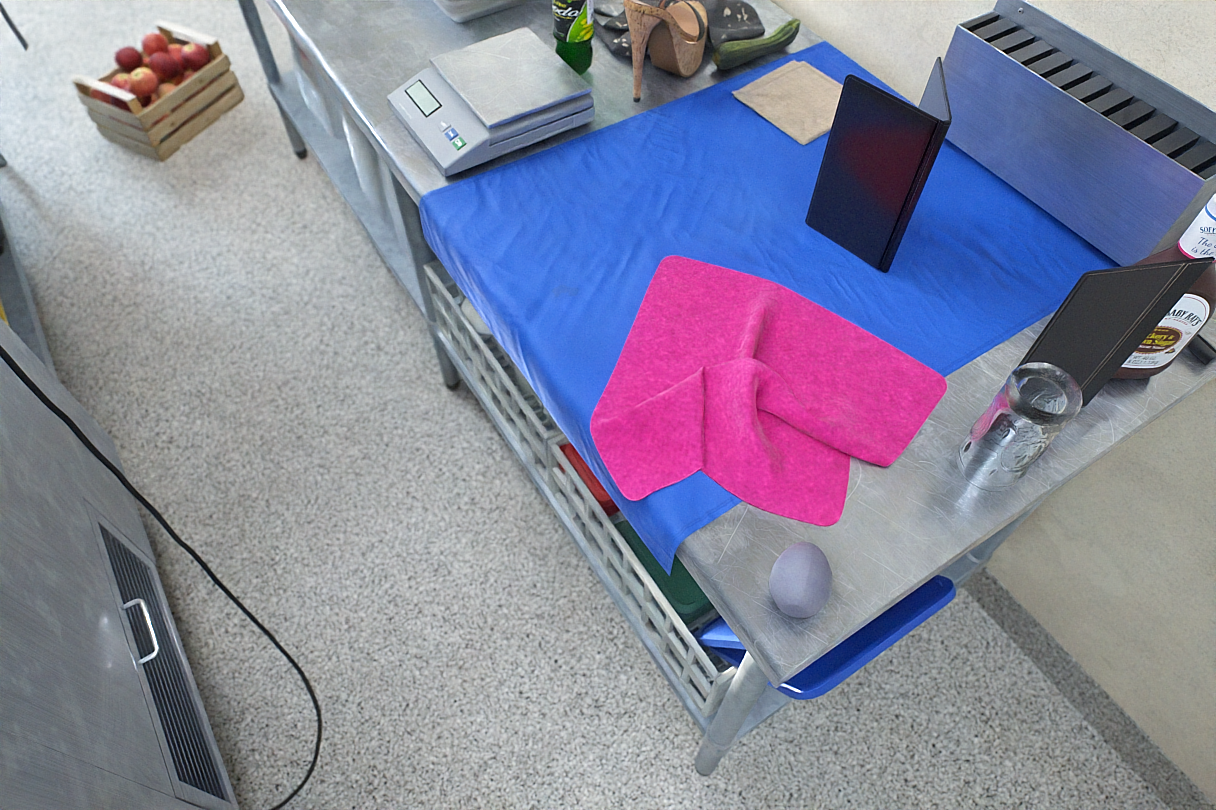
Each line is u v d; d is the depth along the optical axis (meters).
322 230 2.367
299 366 2.080
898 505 0.861
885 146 0.937
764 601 0.797
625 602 1.445
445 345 1.784
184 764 1.189
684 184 1.150
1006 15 1.100
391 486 1.884
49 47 2.876
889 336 0.994
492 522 1.835
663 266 1.053
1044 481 0.880
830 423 0.887
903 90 1.310
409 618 1.704
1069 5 1.027
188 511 1.838
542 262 1.057
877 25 1.297
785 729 1.588
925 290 1.039
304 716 1.587
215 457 1.921
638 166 1.171
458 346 1.753
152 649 1.303
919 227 1.107
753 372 0.908
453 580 1.754
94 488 1.415
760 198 1.135
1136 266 0.736
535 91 1.168
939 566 0.822
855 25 1.335
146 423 1.972
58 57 2.842
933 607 1.088
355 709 1.596
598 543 1.499
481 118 1.133
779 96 1.266
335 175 2.100
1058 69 1.045
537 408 1.689
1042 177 1.083
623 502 0.917
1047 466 0.892
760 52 1.317
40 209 2.398
